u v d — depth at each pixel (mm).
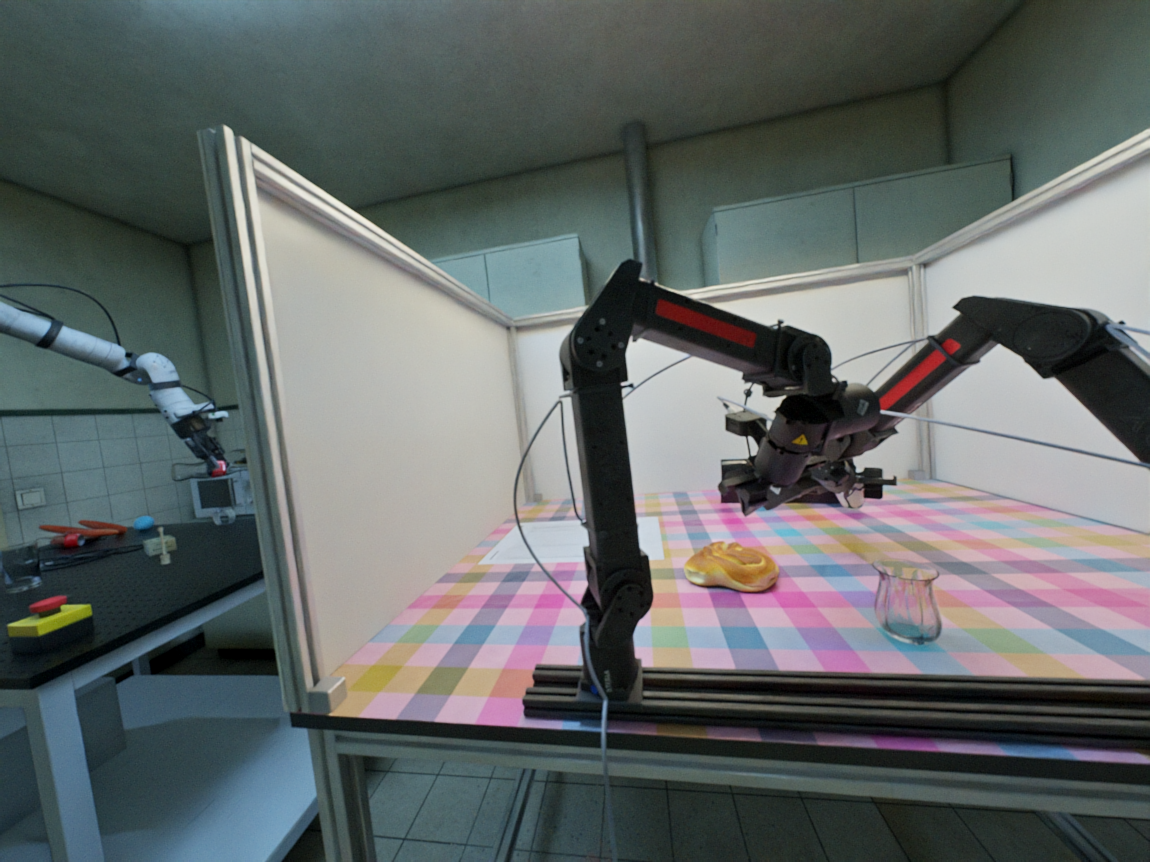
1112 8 1168
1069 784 320
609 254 2056
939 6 1390
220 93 1437
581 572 760
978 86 1605
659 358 1310
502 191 2126
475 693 455
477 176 2087
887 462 1205
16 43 1196
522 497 1376
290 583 443
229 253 427
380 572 630
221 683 1610
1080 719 322
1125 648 420
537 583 731
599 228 2055
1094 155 1245
